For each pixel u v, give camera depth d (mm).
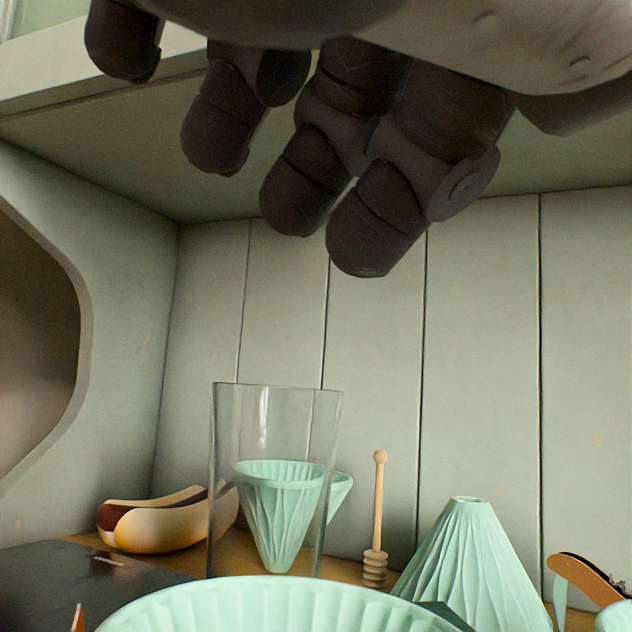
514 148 432
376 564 459
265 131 434
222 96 171
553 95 78
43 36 416
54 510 527
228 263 656
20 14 463
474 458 495
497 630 362
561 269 494
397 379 540
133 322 625
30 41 422
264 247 638
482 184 149
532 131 404
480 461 493
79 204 559
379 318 560
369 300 569
